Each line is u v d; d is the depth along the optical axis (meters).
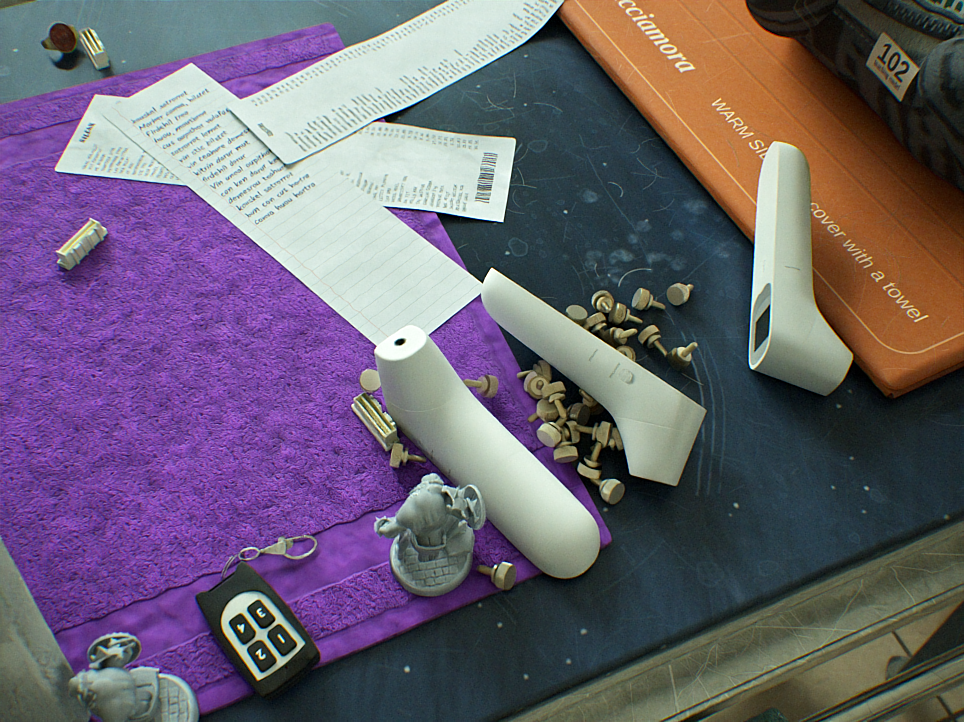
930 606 0.487
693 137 0.601
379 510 0.469
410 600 0.444
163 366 0.517
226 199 0.586
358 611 0.441
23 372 0.515
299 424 0.497
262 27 0.688
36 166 0.603
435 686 0.425
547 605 0.446
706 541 0.464
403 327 0.532
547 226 0.580
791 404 0.509
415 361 0.465
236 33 0.684
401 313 0.537
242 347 0.525
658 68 0.639
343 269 0.555
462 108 0.640
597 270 0.561
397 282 0.550
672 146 0.606
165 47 0.674
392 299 0.543
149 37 0.681
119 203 0.585
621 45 0.652
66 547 0.459
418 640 0.437
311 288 0.547
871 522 0.470
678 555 0.460
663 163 0.611
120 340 0.527
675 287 0.539
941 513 0.473
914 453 0.492
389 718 0.418
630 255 0.567
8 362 0.519
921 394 0.512
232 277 0.553
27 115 0.629
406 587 0.445
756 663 0.489
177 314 0.537
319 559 0.455
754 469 0.487
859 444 0.495
